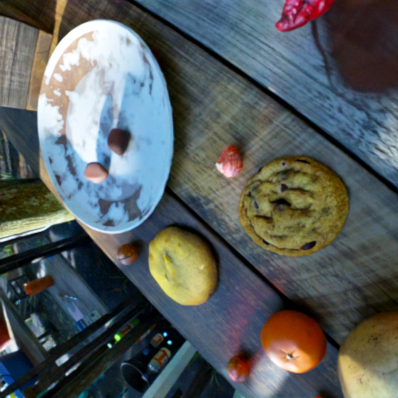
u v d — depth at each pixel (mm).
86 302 1523
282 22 118
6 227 301
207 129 184
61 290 1655
